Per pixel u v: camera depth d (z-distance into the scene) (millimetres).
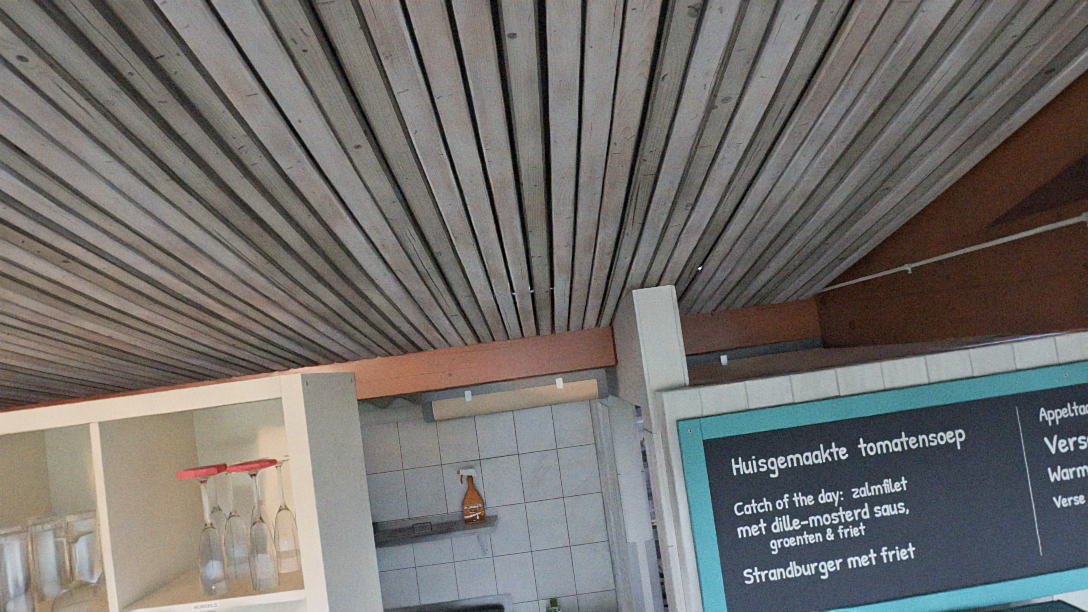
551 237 1921
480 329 2069
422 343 2147
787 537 1582
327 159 990
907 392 1592
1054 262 1206
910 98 1082
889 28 890
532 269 1568
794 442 1597
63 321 1472
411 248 1343
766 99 1003
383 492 3985
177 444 1639
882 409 1589
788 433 1598
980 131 1216
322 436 1437
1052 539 1582
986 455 1596
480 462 3998
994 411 1603
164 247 1174
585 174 1151
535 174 1118
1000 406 1604
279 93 837
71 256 1160
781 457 1594
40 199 969
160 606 1331
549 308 1929
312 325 1764
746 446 1596
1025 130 1234
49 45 704
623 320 1991
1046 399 1605
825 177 1318
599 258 1565
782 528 1583
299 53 773
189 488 1664
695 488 1576
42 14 664
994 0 864
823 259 1843
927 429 1600
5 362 1688
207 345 1818
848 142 1177
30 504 1645
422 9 740
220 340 1791
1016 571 1577
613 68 884
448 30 778
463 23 764
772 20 852
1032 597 1559
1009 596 1560
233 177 993
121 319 1493
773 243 1656
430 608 3918
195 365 2031
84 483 1720
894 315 1791
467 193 1157
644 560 2817
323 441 1439
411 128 940
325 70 806
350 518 1549
